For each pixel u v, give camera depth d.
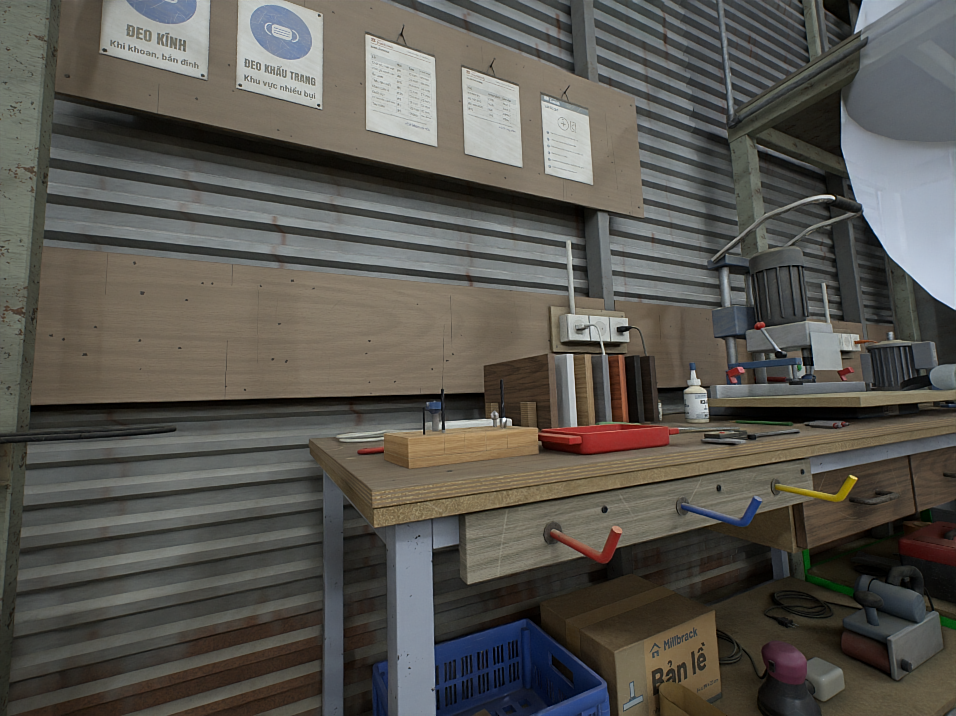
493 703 1.005
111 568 0.907
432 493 0.423
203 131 1.098
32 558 0.872
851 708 0.966
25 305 0.598
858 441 0.796
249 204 1.127
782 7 2.489
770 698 0.946
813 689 0.978
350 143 1.148
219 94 1.019
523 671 1.054
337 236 1.208
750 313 1.416
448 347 1.222
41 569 0.871
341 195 1.239
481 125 1.339
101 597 0.912
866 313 2.559
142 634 0.926
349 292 1.115
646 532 0.553
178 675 0.936
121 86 0.934
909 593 1.141
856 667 1.106
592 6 1.649
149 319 0.920
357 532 1.133
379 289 1.151
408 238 1.291
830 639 1.233
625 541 0.536
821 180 2.500
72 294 0.868
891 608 1.154
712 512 0.543
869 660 1.097
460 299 1.256
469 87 1.335
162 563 0.946
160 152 1.050
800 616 1.362
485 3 1.521
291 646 1.036
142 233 0.997
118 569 0.912
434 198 1.355
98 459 0.921
